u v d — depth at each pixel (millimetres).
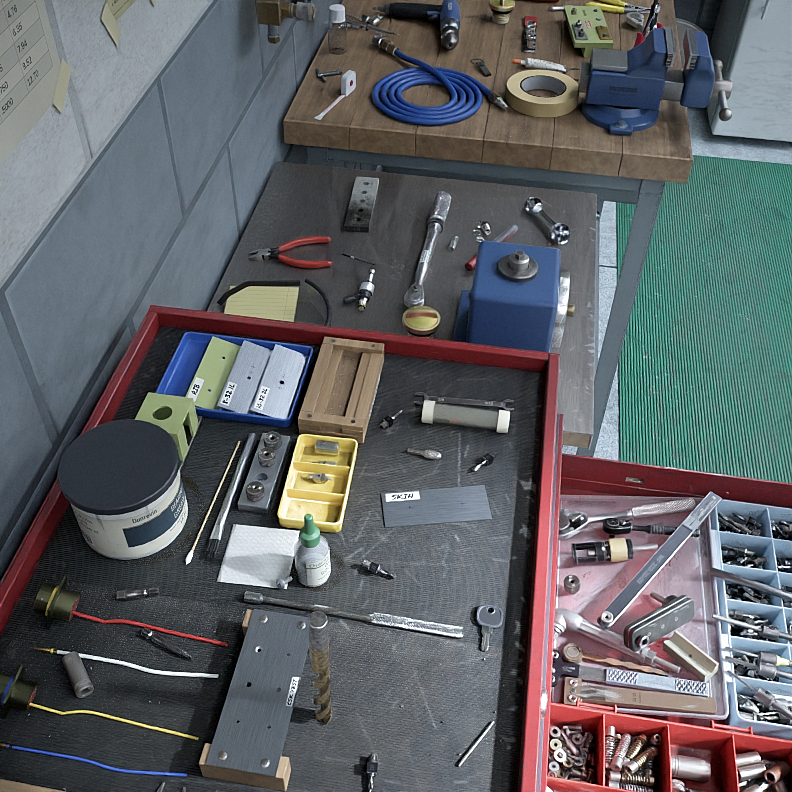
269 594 788
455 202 1502
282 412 930
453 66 1733
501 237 1413
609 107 1573
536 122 1590
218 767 660
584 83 1567
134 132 1011
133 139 1011
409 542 828
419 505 856
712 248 2835
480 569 809
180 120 1142
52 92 821
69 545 821
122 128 982
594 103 1573
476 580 801
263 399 933
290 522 828
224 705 691
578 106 1631
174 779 677
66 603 751
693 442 2269
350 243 1419
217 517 845
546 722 782
